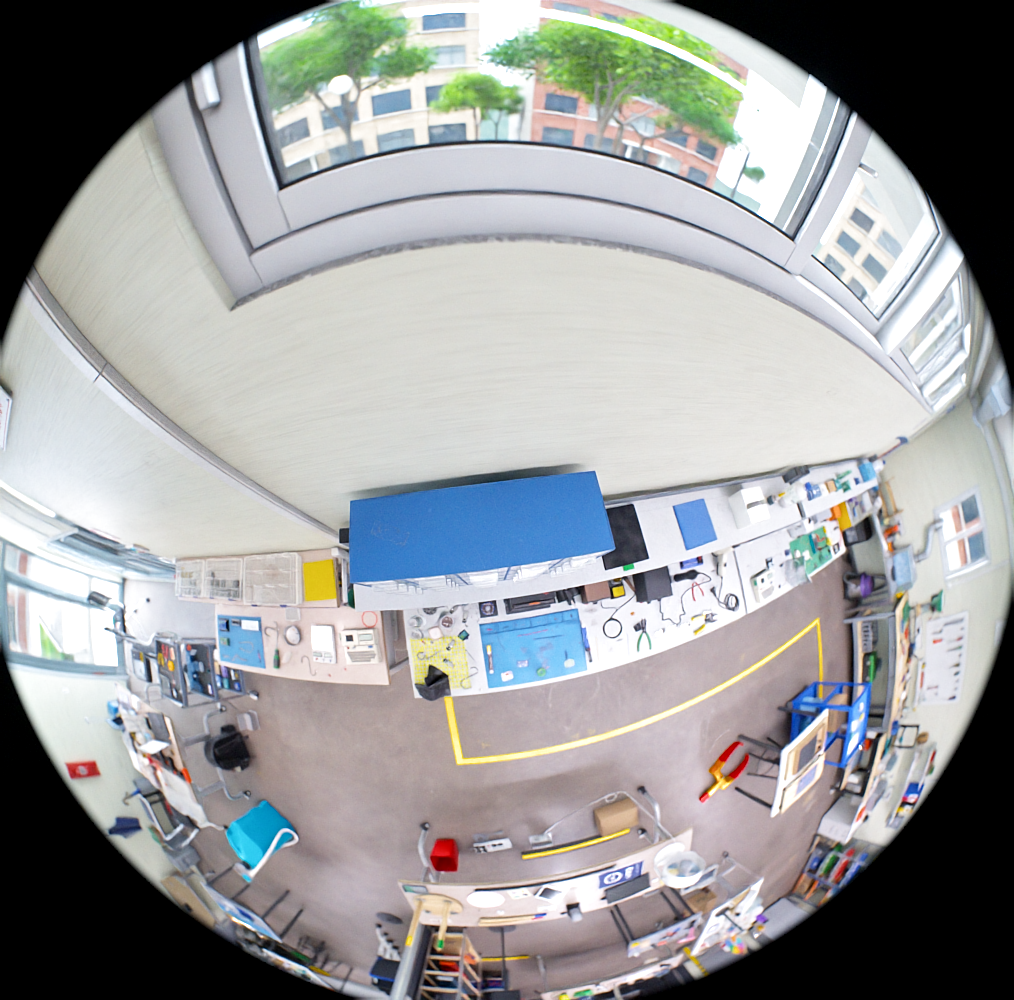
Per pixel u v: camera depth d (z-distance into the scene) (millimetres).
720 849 862
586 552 512
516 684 1116
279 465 439
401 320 250
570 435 512
